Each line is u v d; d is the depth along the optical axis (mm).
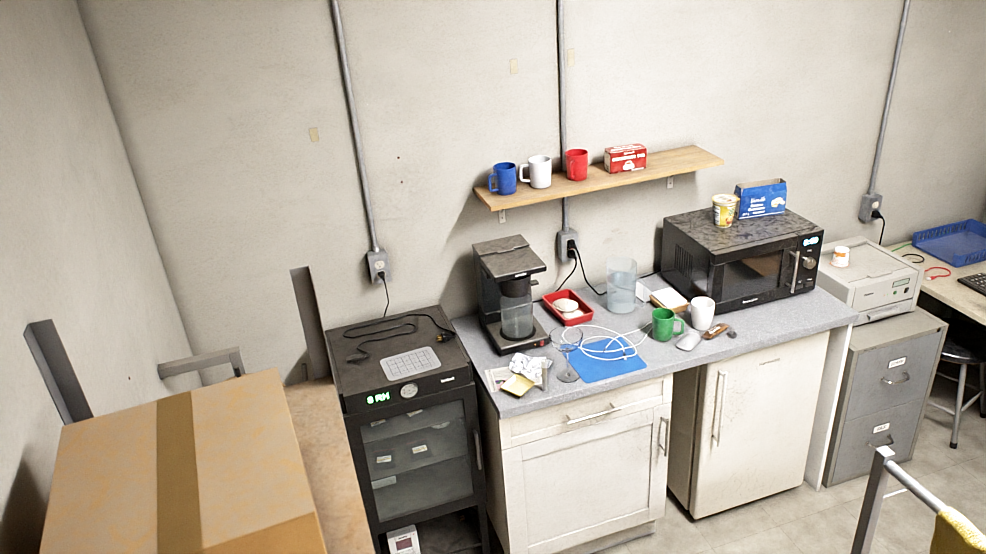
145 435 989
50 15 1686
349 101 2317
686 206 2938
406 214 2572
